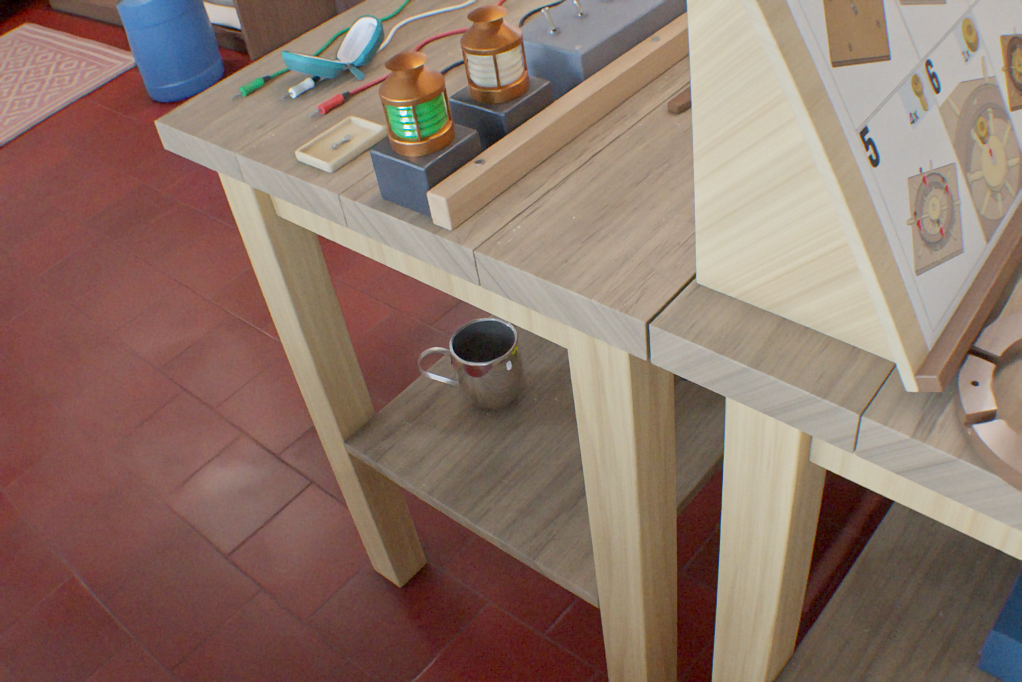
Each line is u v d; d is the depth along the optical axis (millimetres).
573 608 1381
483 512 1107
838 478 1480
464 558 1474
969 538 977
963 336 534
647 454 803
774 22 459
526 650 1339
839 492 1460
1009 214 615
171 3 2647
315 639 1396
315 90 943
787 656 901
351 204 783
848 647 910
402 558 1419
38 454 1770
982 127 595
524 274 681
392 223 758
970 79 589
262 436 1728
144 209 2389
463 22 1015
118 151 2663
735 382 598
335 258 2101
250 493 1629
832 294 568
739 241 595
